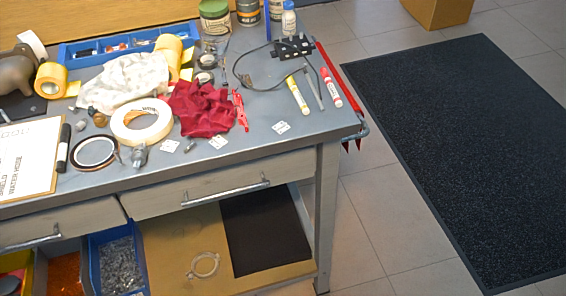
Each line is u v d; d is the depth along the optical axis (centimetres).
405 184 191.7
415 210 182.5
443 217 178.7
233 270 144.4
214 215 162.7
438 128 212.5
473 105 221.7
